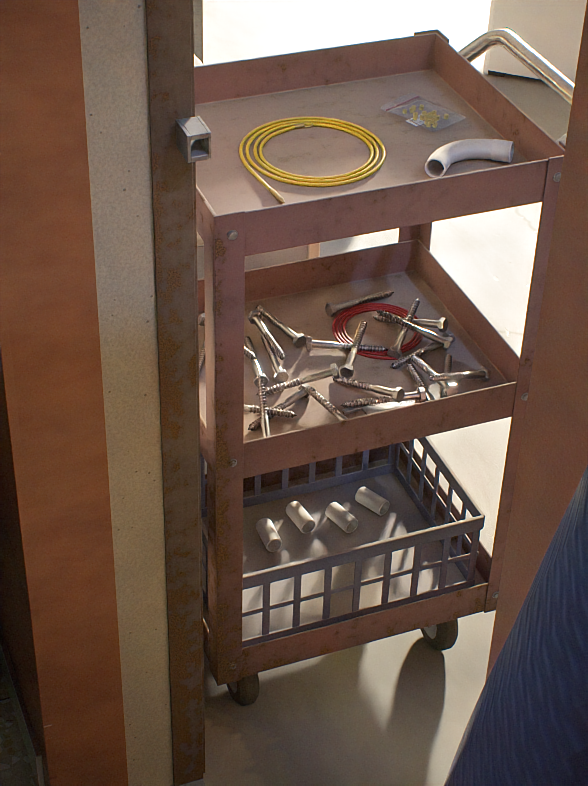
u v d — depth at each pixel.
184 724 1.920
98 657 1.798
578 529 0.263
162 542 1.727
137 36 1.353
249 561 2.137
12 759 2.016
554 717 0.274
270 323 2.018
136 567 1.735
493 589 2.055
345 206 1.593
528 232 3.136
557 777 0.279
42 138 1.377
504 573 0.468
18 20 1.303
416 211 1.632
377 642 2.202
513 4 3.593
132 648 1.811
